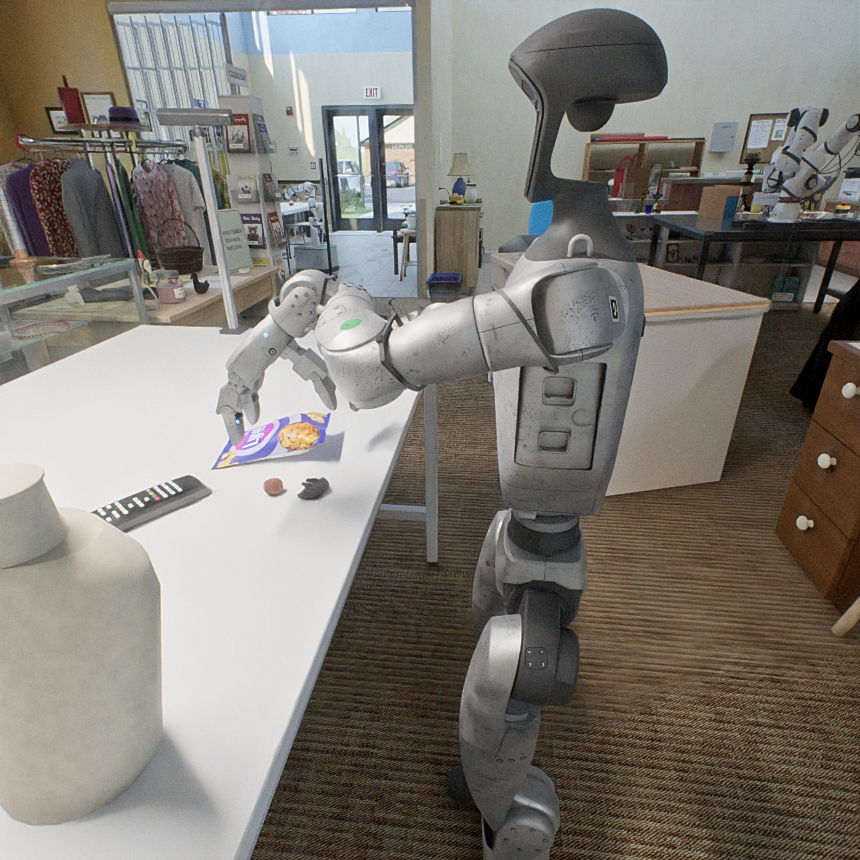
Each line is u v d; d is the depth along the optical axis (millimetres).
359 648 1506
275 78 9887
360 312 511
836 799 1154
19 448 901
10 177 3065
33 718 367
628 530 1980
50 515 356
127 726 386
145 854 371
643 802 1145
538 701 630
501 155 6842
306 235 10212
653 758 1227
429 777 1191
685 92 6365
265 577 613
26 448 901
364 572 1785
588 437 551
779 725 1299
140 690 383
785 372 3450
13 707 365
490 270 6889
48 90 5072
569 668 621
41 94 5094
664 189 5076
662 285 2187
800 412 2901
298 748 1252
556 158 6792
